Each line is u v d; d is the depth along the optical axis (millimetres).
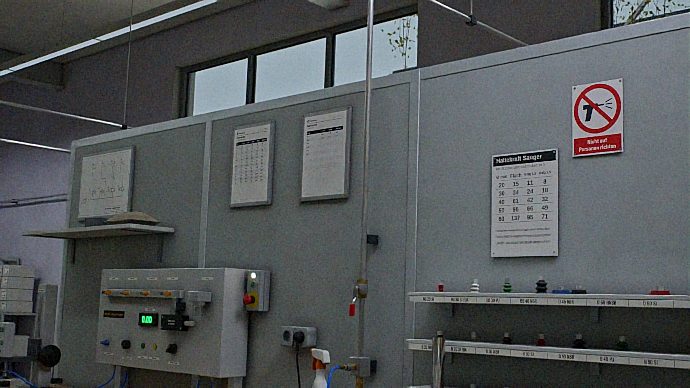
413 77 2841
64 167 9532
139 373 3685
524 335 2446
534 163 2484
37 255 9701
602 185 2341
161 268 3670
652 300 2066
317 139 3100
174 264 3611
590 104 2391
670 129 2231
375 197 2894
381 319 2811
